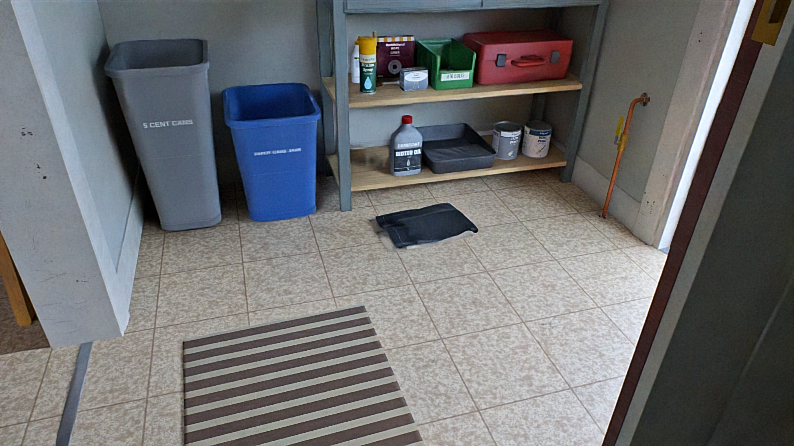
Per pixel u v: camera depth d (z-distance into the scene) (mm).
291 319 1542
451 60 2150
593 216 2070
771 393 797
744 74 503
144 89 1611
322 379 1360
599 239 1936
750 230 580
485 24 2211
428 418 1274
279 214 1970
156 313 1556
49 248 1291
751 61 495
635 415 726
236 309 1579
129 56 1839
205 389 1325
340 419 1261
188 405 1284
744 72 503
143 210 1992
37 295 1344
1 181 1183
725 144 534
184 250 1821
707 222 567
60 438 1203
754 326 694
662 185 1808
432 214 1977
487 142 2224
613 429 778
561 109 2332
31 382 1336
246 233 1916
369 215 2038
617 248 1891
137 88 1604
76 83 1417
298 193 1946
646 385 696
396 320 1555
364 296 1641
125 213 1763
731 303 641
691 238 591
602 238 1942
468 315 1580
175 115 1679
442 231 1924
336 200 2127
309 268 1753
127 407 1280
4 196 1201
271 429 1234
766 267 624
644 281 1736
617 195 2034
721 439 828
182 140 1730
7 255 1385
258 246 1850
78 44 1489
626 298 1662
